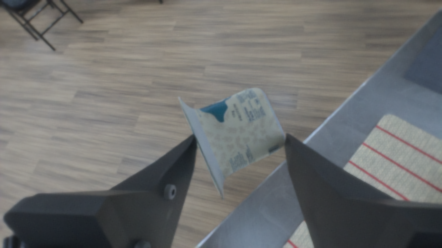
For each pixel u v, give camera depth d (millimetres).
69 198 55
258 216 329
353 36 1594
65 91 1983
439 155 311
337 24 1669
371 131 346
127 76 1900
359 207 59
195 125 111
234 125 118
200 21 2001
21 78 2196
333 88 1457
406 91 361
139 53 1991
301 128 1388
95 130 1724
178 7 2152
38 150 1759
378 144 333
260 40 1760
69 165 1636
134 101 1766
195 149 125
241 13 1934
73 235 56
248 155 117
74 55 2175
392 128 339
